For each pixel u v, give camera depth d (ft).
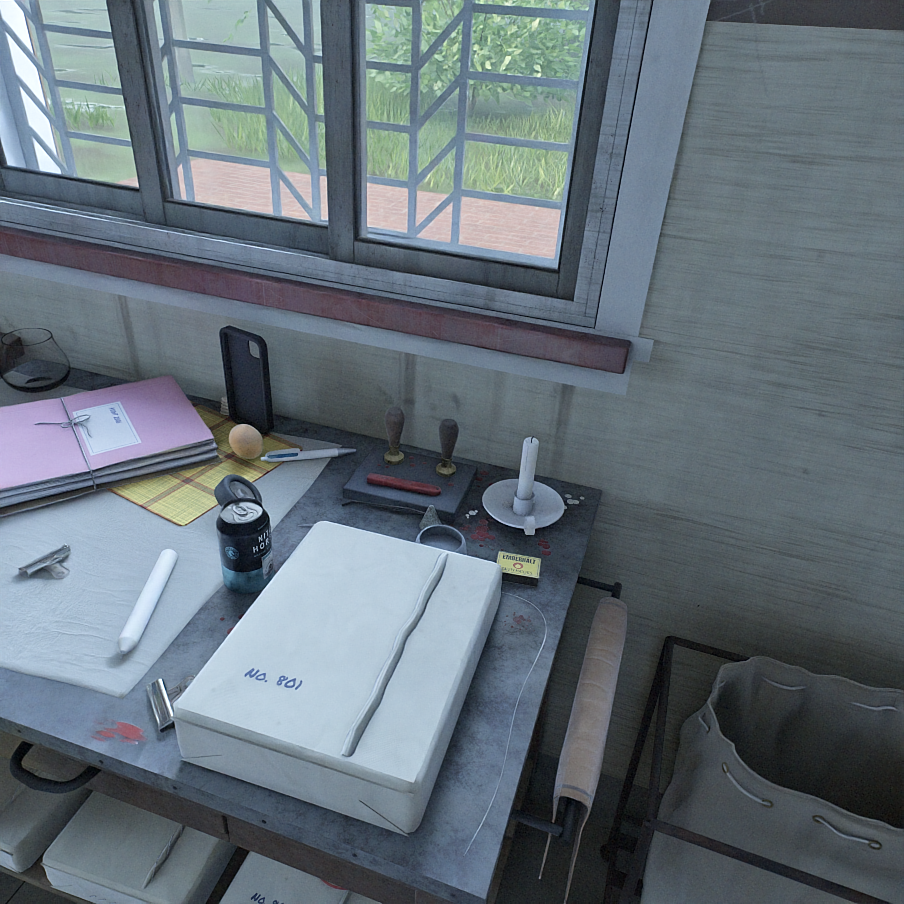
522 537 3.181
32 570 2.818
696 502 3.396
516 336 3.167
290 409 3.910
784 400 3.036
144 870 3.472
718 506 3.370
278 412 3.947
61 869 3.481
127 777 2.255
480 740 2.324
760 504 3.298
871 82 2.445
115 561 2.922
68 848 3.541
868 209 2.617
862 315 2.788
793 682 3.279
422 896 2.222
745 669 3.301
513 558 2.988
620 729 4.277
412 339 3.451
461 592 2.561
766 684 3.334
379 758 2.007
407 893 2.295
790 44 2.463
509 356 3.330
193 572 2.890
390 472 3.439
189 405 3.699
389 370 3.587
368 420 3.778
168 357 4.008
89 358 4.203
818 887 2.672
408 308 3.281
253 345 3.781
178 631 2.634
